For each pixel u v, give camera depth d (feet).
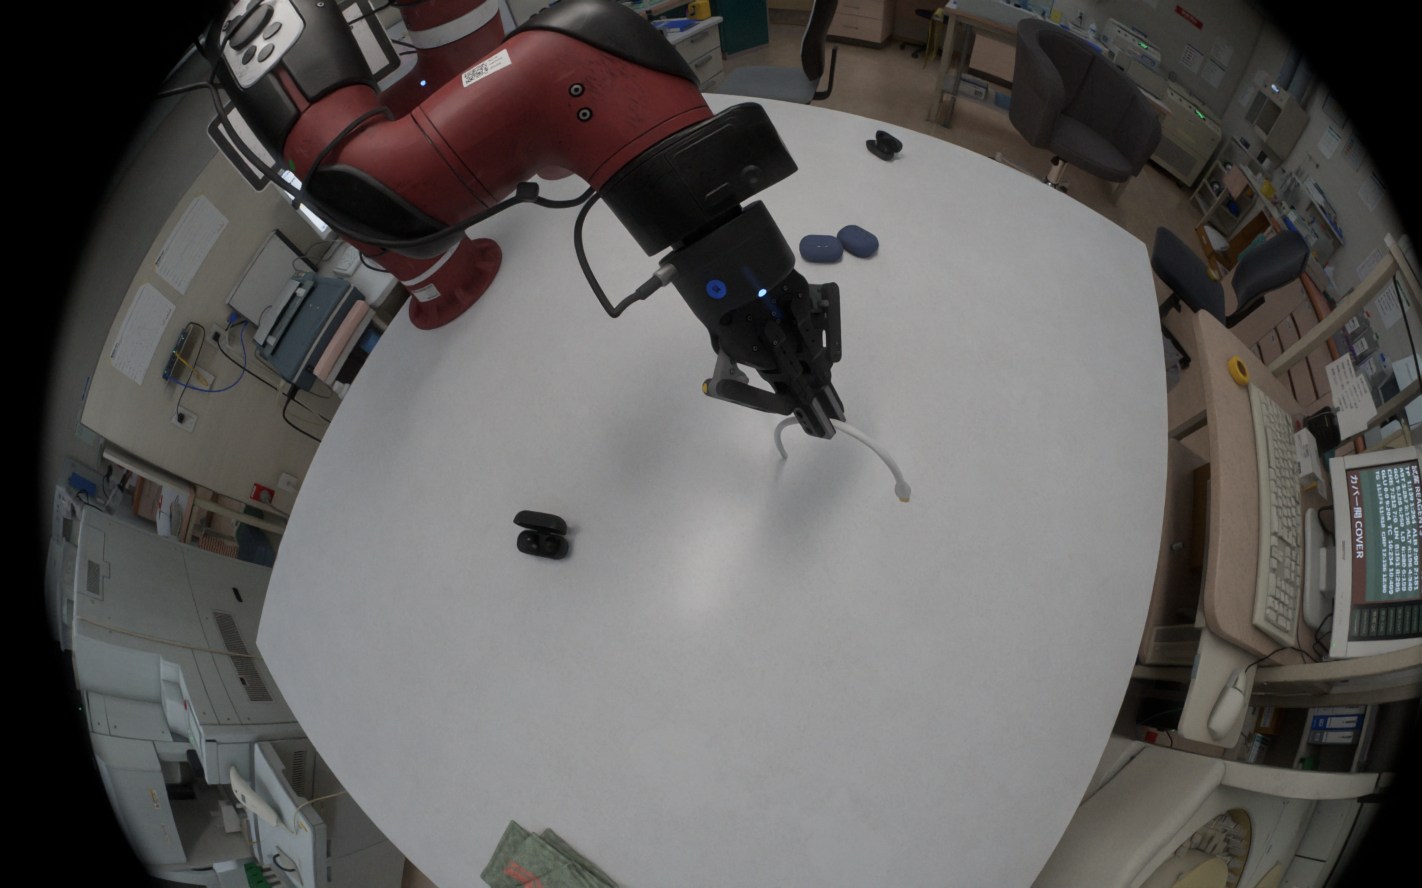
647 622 1.394
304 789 1.682
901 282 1.718
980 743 1.182
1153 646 2.095
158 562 1.246
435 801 1.209
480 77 0.383
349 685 1.367
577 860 1.117
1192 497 2.408
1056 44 2.749
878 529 1.426
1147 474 1.382
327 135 0.293
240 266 2.015
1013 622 1.291
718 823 1.177
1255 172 2.997
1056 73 2.623
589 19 0.383
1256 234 3.650
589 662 1.366
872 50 7.775
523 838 1.148
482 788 1.233
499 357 1.771
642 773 1.244
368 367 1.892
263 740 1.365
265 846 0.950
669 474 1.536
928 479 1.460
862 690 1.280
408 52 0.767
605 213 2.009
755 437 1.552
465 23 0.629
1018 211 1.856
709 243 0.684
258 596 2.582
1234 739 0.925
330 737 1.285
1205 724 1.006
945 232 1.807
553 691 1.341
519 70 0.399
